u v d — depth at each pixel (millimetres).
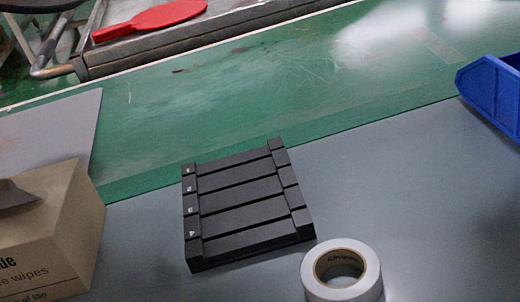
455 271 375
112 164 627
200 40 949
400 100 586
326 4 950
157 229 501
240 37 883
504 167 453
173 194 544
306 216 433
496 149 476
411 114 559
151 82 813
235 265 434
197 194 499
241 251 432
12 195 454
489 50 632
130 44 933
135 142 659
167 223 505
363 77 654
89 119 746
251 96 687
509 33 656
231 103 684
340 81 660
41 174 498
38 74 941
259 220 452
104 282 457
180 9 1085
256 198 479
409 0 833
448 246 395
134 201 551
